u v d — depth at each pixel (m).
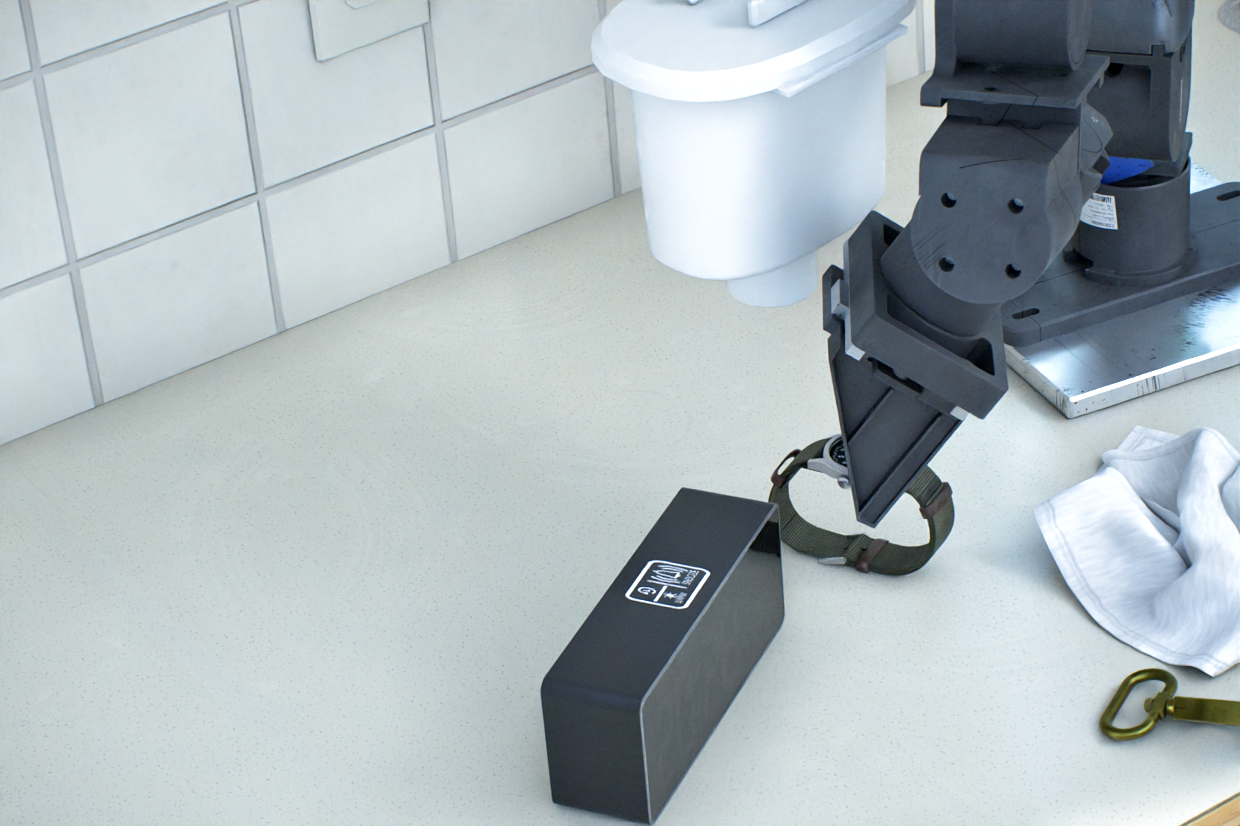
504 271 1.855
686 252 1.536
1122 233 1.735
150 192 1.731
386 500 1.673
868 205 1.576
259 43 1.731
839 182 1.549
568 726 1.427
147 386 1.782
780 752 1.480
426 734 1.511
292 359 1.794
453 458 1.700
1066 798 1.439
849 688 1.515
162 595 1.618
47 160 1.687
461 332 1.804
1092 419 1.685
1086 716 1.485
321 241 1.808
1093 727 1.478
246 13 1.719
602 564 1.612
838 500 1.642
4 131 1.666
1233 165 1.893
